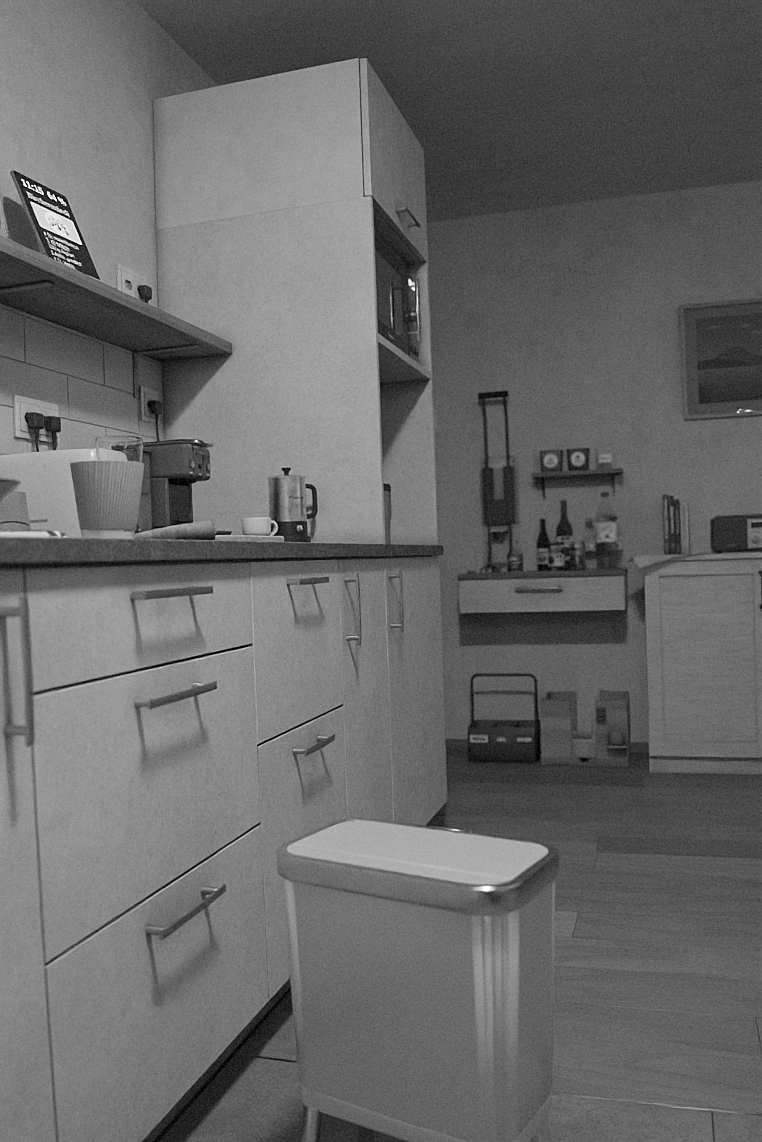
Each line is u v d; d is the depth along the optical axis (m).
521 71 2.921
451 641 4.285
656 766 3.675
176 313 2.535
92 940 1.140
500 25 2.654
